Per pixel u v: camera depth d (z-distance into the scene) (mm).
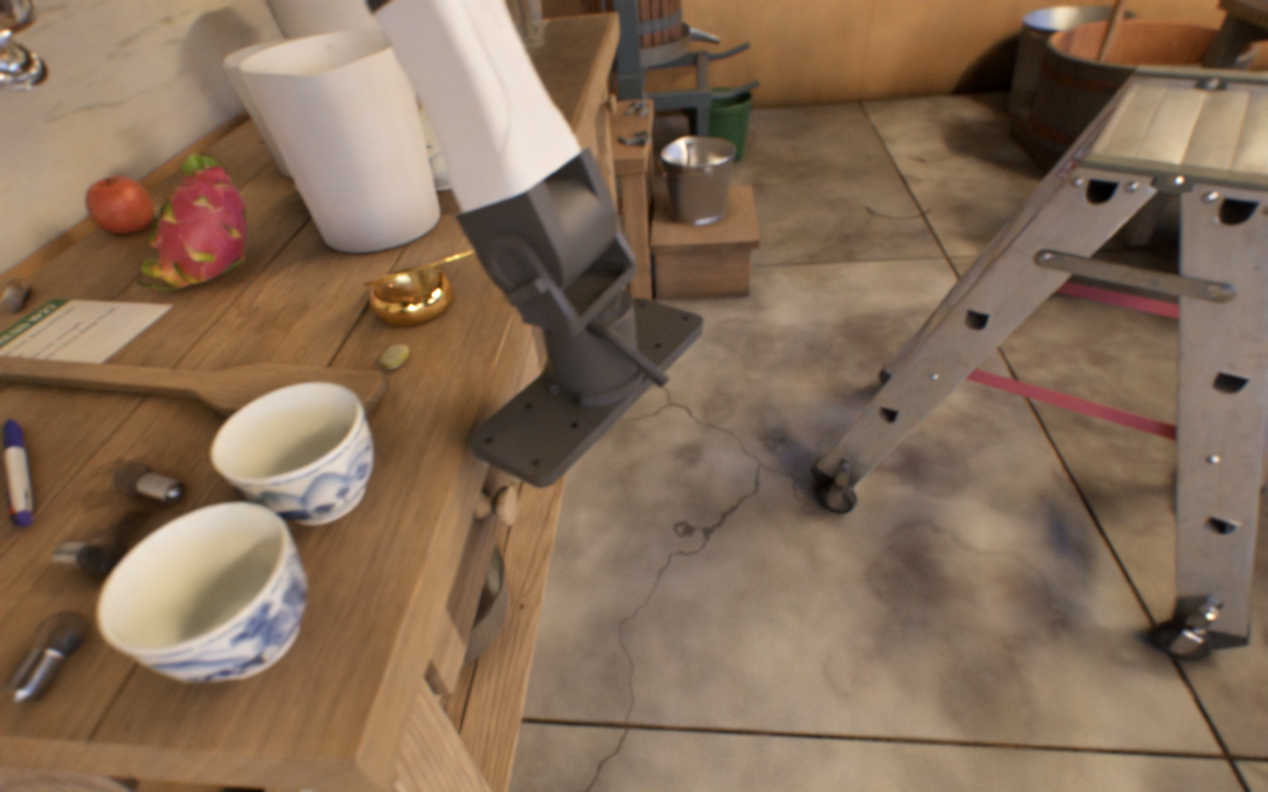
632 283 2037
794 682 1174
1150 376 1647
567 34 1285
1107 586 1247
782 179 2698
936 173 2596
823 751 1085
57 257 752
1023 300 982
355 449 384
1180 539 1052
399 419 478
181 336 595
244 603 362
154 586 339
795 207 2506
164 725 324
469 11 332
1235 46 1705
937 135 2864
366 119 590
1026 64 2801
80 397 540
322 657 342
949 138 2828
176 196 626
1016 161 2601
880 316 1945
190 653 290
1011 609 1233
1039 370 1704
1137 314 1830
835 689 1157
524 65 363
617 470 1597
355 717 317
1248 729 1045
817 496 1476
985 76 3142
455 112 358
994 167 2583
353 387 493
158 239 629
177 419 505
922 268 2110
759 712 1141
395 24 343
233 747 312
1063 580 1265
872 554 1351
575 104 965
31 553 418
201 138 1029
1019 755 1051
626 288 2203
